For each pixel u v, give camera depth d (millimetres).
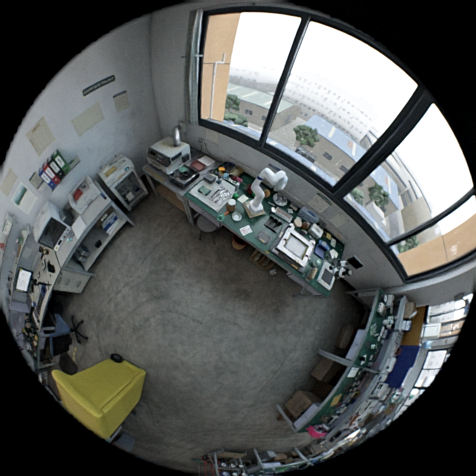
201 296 1811
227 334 1664
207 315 1727
